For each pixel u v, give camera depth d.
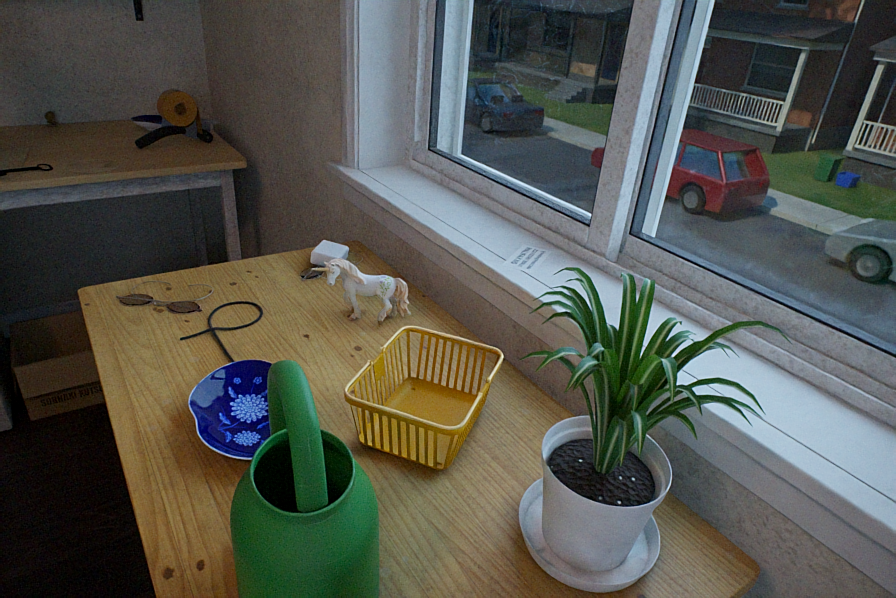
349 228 1.413
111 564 1.413
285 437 0.501
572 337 0.827
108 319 0.882
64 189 1.580
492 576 0.550
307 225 1.648
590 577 0.551
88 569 1.397
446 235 1.005
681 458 0.728
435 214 1.090
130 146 1.814
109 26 1.963
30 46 1.872
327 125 1.391
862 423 0.632
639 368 0.443
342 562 0.434
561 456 0.566
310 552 0.425
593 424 0.523
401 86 1.272
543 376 0.919
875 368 0.672
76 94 1.995
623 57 0.819
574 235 0.971
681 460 0.729
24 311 2.189
